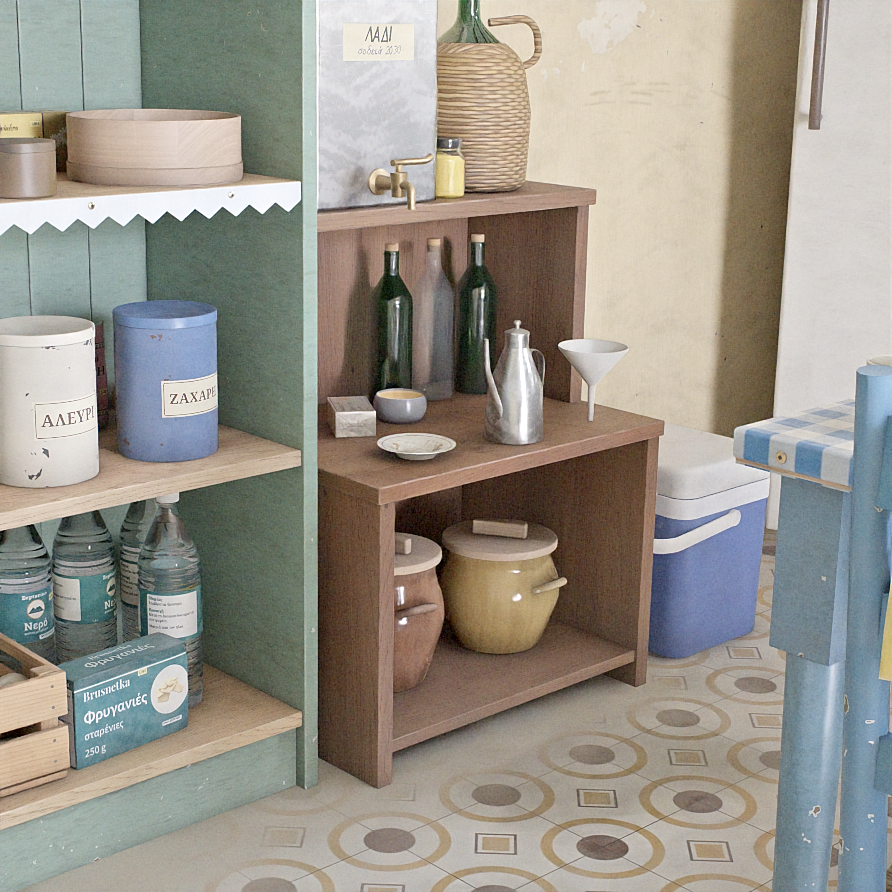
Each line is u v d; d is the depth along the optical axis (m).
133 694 2.207
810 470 1.313
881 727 1.181
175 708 2.269
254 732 2.299
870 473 1.118
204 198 2.063
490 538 2.715
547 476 2.829
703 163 3.324
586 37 3.023
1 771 2.064
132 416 2.175
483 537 2.719
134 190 2.020
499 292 2.841
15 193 1.911
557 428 2.598
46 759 2.104
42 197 1.931
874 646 1.158
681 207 3.305
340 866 2.175
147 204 2.008
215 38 2.244
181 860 2.181
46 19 2.266
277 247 2.220
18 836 2.085
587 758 2.498
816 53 3.048
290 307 2.221
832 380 3.242
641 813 2.334
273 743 2.348
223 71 2.243
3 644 2.200
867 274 3.172
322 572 2.399
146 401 2.161
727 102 3.337
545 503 2.844
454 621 2.714
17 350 2.014
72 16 2.292
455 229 2.853
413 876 2.154
